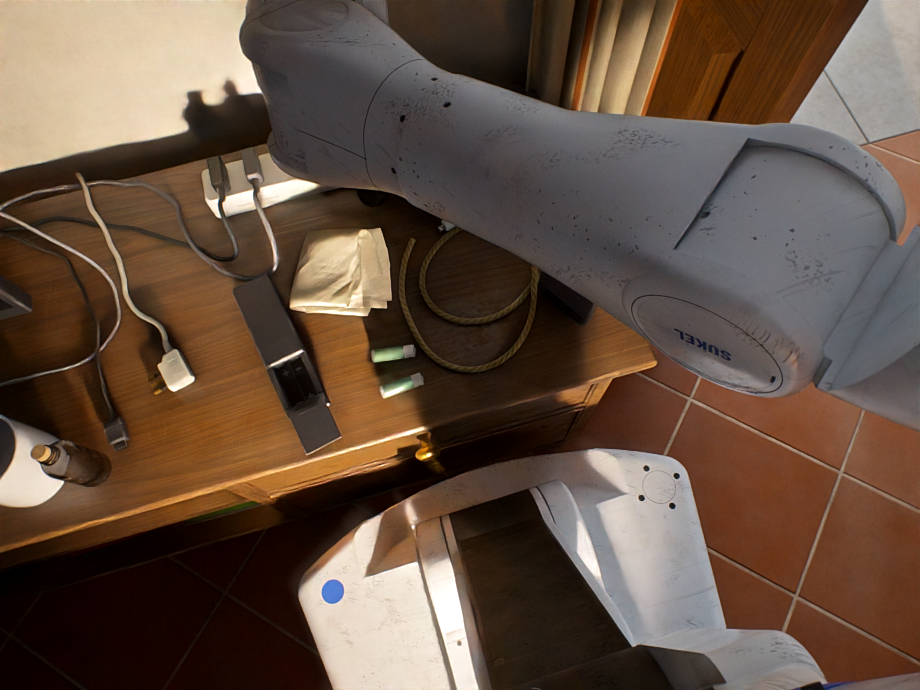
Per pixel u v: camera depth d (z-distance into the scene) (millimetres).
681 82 1005
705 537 1218
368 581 856
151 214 853
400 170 369
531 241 328
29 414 763
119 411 760
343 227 835
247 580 1223
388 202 846
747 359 274
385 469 992
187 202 858
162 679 1170
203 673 1171
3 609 1223
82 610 1216
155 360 781
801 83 776
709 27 901
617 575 847
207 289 811
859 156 262
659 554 854
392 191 402
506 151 327
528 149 321
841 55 1598
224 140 947
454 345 773
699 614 827
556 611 560
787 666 294
